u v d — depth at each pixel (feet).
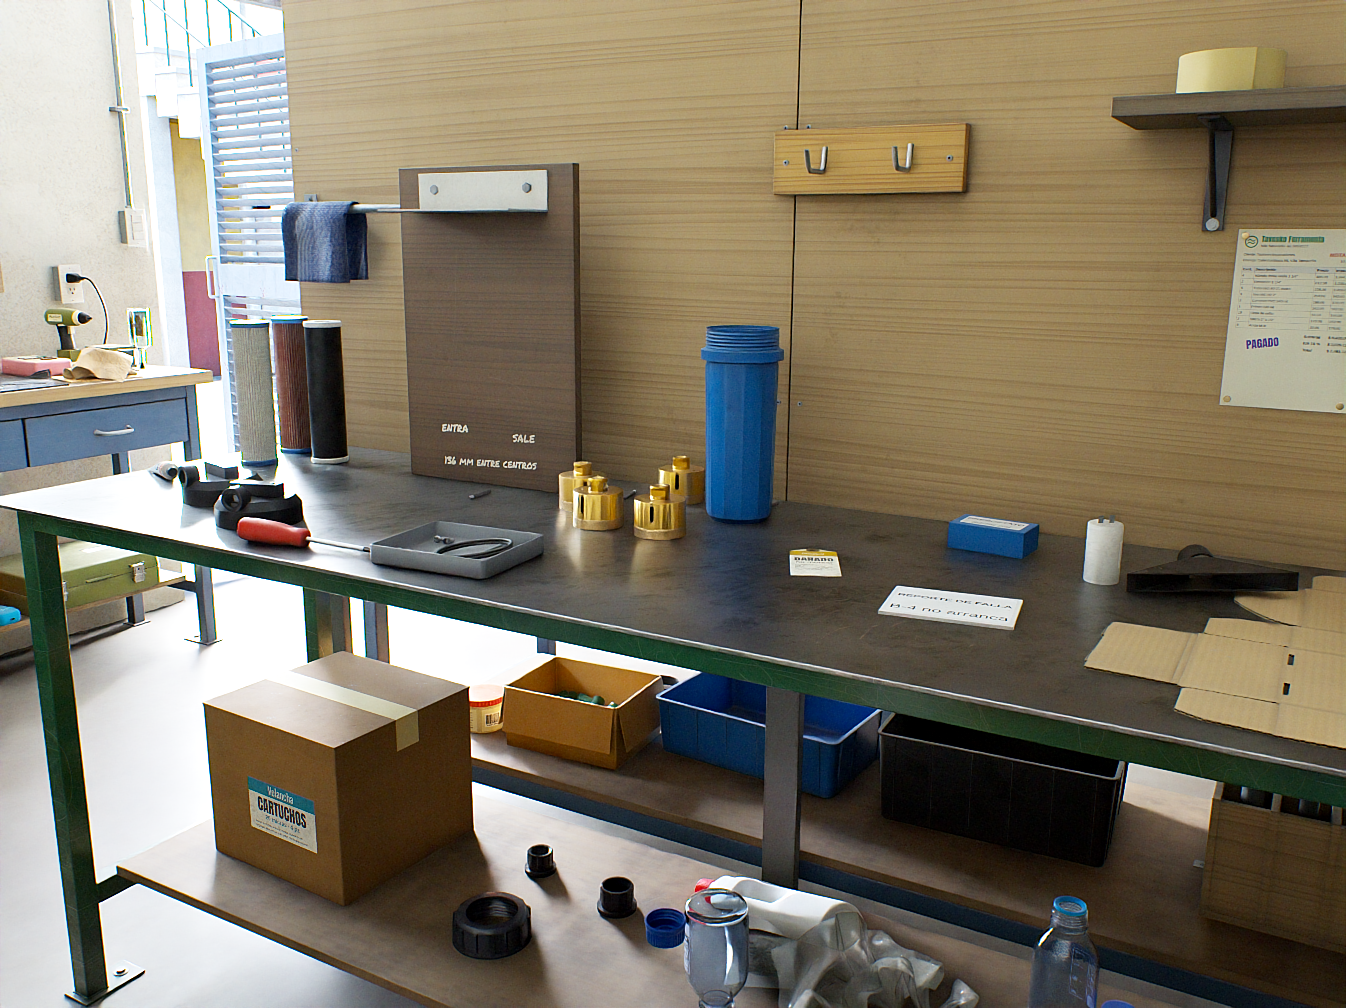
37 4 11.075
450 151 6.541
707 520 5.437
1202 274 4.756
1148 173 4.785
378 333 7.071
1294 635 3.862
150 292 12.476
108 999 6.342
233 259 17.590
